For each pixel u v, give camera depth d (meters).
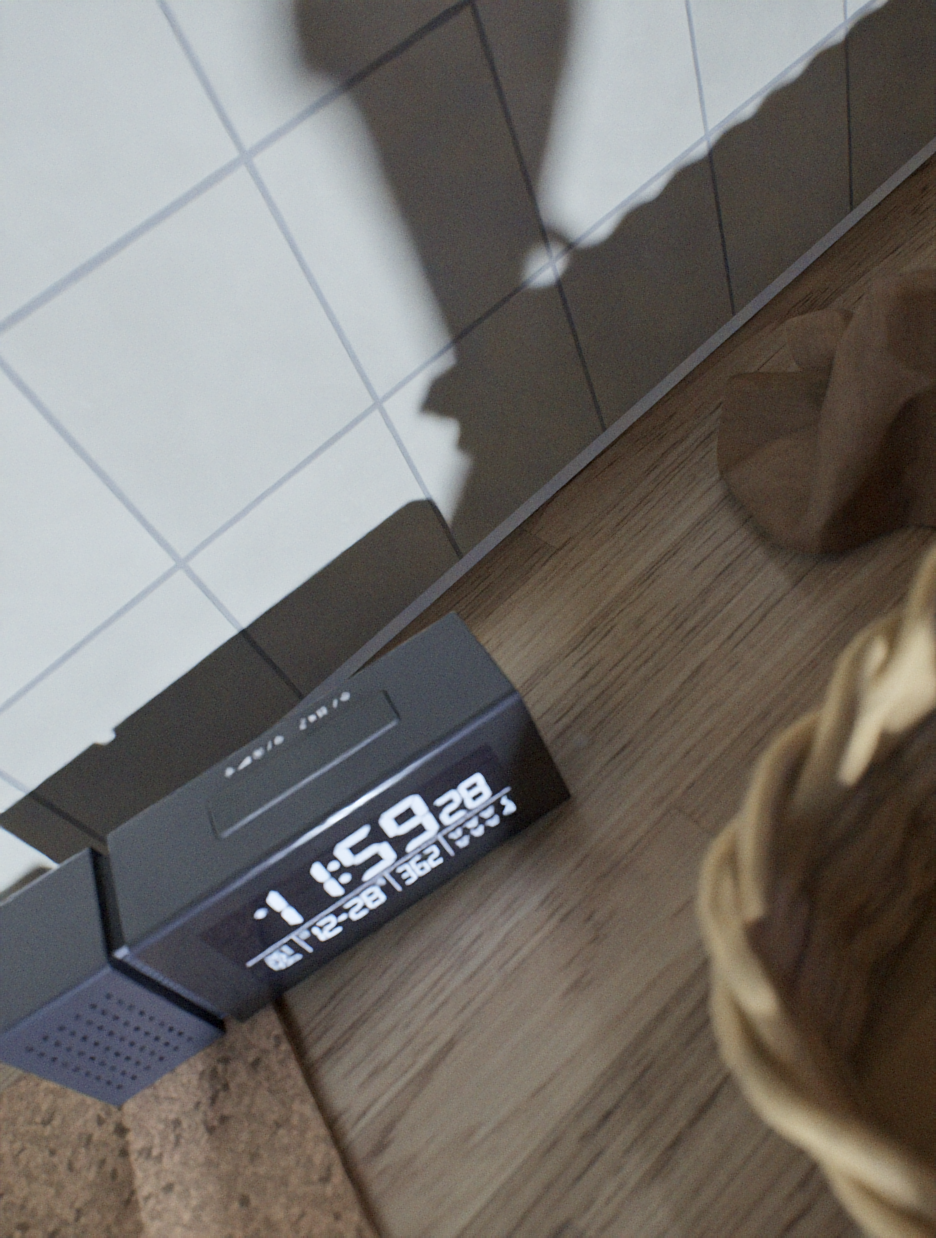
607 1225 0.230
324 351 0.317
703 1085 0.242
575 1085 0.254
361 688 0.290
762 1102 0.126
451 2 0.288
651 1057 0.251
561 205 0.352
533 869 0.302
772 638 0.326
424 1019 0.282
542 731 0.337
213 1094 0.288
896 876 0.211
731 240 0.423
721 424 0.392
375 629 0.395
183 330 0.283
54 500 0.282
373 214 0.305
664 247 0.398
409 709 0.276
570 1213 0.234
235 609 0.344
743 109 0.389
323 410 0.328
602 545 0.389
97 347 0.269
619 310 0.398
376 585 0.383
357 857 0.274
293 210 0.287
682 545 0.371
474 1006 0.279
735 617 0.338
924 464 0.319
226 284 0.285
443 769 0.269
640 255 0.391
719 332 0.448
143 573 0.313
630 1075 0.250
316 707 0.291
